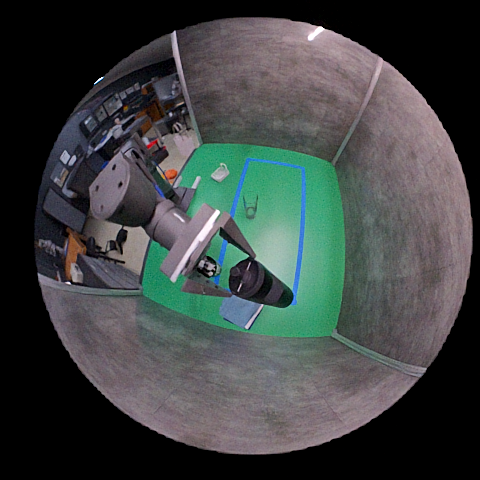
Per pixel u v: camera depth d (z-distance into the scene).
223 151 0.801
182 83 0.330
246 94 0.456
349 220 0.588
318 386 0.140
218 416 0.059
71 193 0.813
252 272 0.217
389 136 0.229
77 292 0.127
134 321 0.253
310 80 0.299
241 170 0.739
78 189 0.768
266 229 0.625
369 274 0.380
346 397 0.071
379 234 0.361
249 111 0.568
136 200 0.091
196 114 0.586
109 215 0.067
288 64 0.237
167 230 0.141
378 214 0.373
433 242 0.112
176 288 0.536
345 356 0.250
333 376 0.164
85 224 1.488
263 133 0.715
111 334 0.128
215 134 0.756
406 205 0.225
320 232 0.622
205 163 0.765
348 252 0.560
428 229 0.134
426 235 0.141
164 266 0.131
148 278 0.542
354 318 0.380
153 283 0.536
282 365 0.251
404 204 0.234
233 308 0.505
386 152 0.278
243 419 0.059
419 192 0.160
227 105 0.533
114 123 1.279
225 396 0.115
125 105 1.199
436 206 0.096
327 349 0.328
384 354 0.147
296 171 0.743
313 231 0.623
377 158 0.343
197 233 0.147
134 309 0.324
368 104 0.261
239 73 0.323
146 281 0.537
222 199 0.675
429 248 0.126
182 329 0.357
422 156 0.105
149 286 0.530
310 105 0.450
